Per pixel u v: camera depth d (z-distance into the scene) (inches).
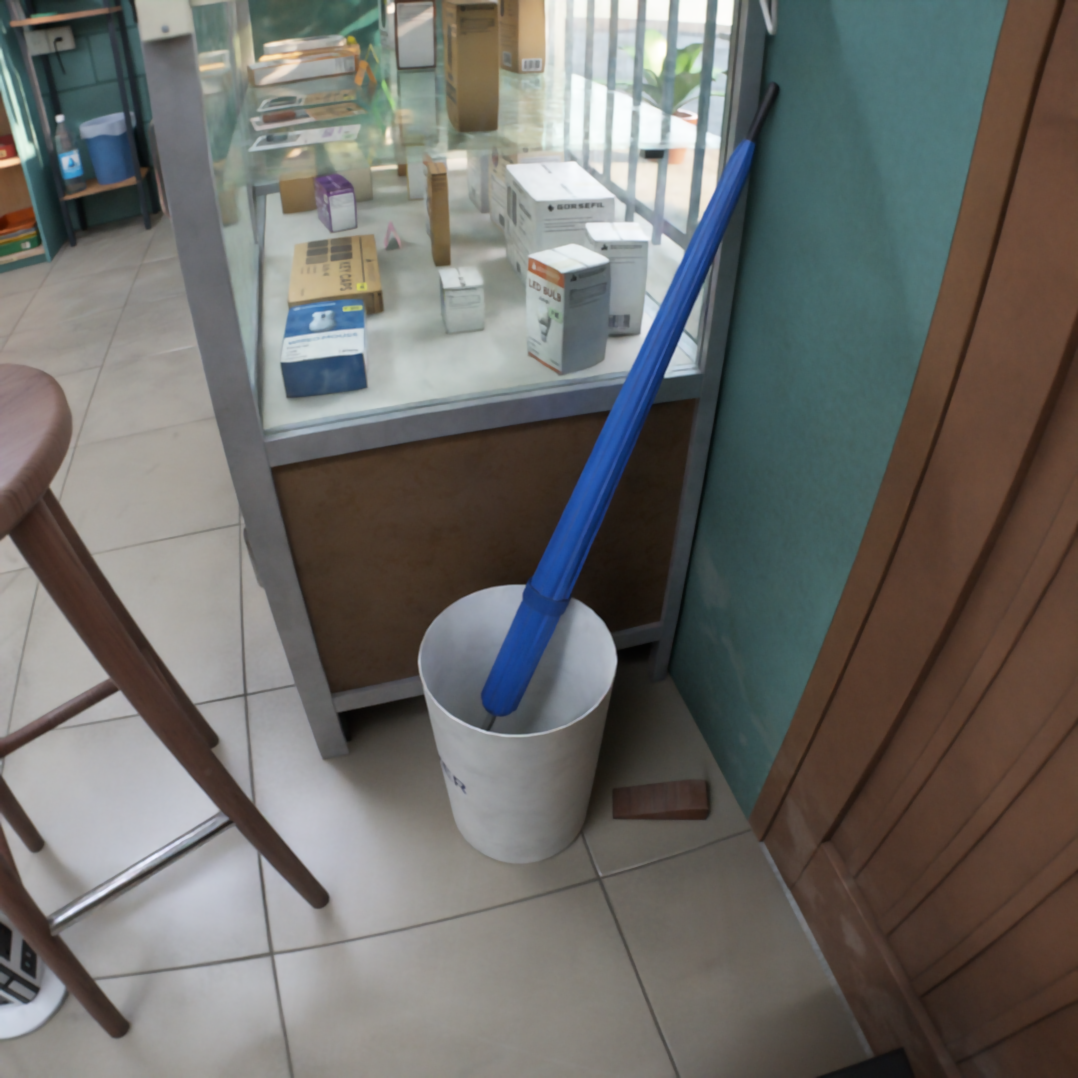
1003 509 18.60
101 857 34.23
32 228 96.38
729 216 25.03
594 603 38.53
